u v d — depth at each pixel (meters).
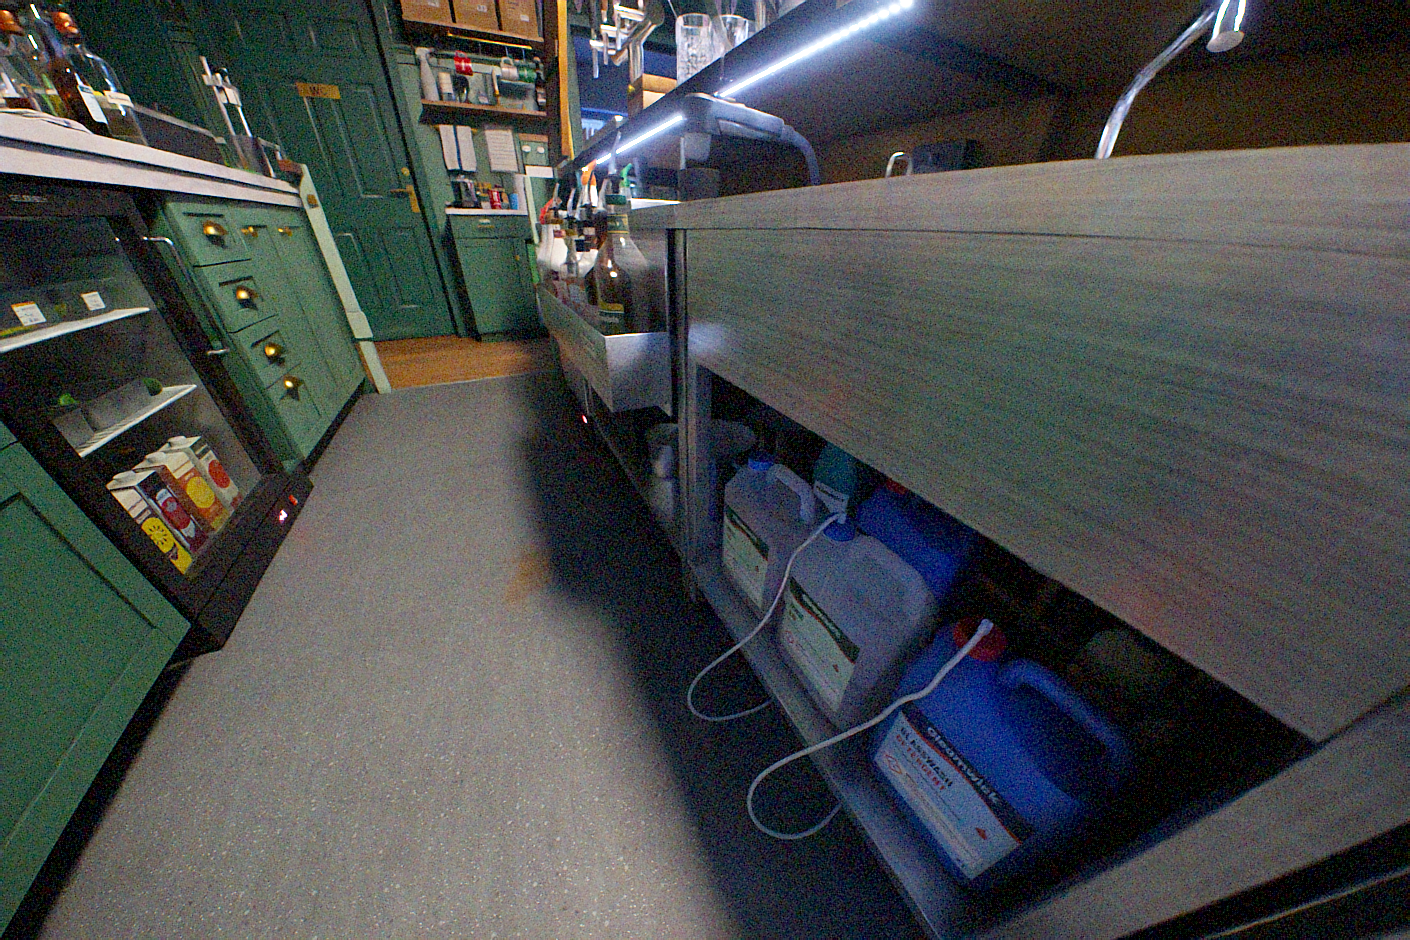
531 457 1.554
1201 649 0.173
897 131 0.945
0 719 0.432
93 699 0.542
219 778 0.608
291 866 0.526
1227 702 0.639
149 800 0.574
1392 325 0.114
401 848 0.553
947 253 0.236
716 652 0.850
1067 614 0.780
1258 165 0.130
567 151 1.709
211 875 0.509
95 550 0.592
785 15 0.542
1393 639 0.125
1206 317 0.151
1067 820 0.308
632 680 0.790
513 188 2.799
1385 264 0.112
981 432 0.243
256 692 0.733
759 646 0.694
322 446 1.555
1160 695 0.431
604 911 0.509
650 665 0.819
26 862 0.412
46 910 0.457
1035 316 0.204
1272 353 0.138
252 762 0.632
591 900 0.517
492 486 1.372
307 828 0.564
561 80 1.584
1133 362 0.174
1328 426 0.130
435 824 0.580
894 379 0.291
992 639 0.392
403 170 2.699
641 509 1.281
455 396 2.101
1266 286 0.135
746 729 0.716
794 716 0.593
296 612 0.896
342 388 1.725
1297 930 0.170
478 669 0.798
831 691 0.554
